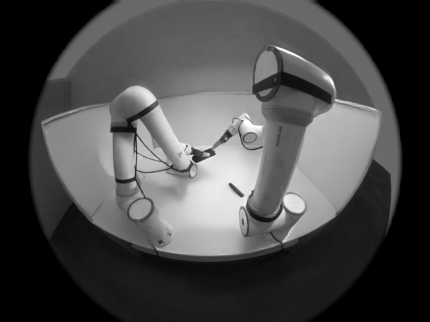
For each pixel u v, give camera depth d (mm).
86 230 631
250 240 379
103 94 951
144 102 234
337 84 883
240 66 1013
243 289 486
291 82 104
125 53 704
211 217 504
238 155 1137
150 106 249
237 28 698
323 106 130
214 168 919
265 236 377
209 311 287
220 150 1263
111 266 428
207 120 1261
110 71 788
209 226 457
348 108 261
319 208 440
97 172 479
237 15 551
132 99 214
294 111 130
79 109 258
